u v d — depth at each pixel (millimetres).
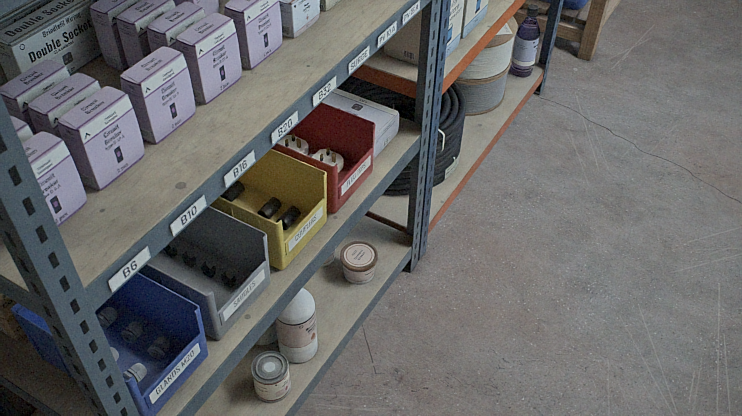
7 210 642
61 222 840
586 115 2340
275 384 1433
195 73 974
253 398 1484
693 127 2303
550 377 1643
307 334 1478
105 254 810
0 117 599
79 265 798
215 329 1131
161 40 972
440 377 1640
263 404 1474
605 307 1787
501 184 2100
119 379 893
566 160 2181
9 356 1131
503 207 2032
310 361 1548
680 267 1884
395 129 1516
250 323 1181
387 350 1689
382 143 1481
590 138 2256
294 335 1465
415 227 1742
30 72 892
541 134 2267
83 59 1063
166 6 1017
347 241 1798
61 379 1103
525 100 2269
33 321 1090
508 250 1917
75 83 877
